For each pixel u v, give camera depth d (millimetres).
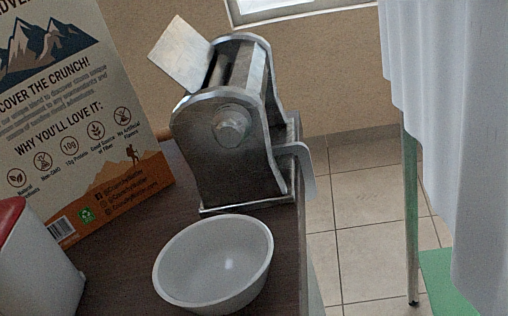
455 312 1234
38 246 412
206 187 502
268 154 476
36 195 483
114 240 541
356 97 2036
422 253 1386
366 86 1995
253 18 1754
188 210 553
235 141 424
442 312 1241
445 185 572
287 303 436
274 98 593
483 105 345
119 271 503
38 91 420
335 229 1852
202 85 482
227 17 1697
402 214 1850
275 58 1860
